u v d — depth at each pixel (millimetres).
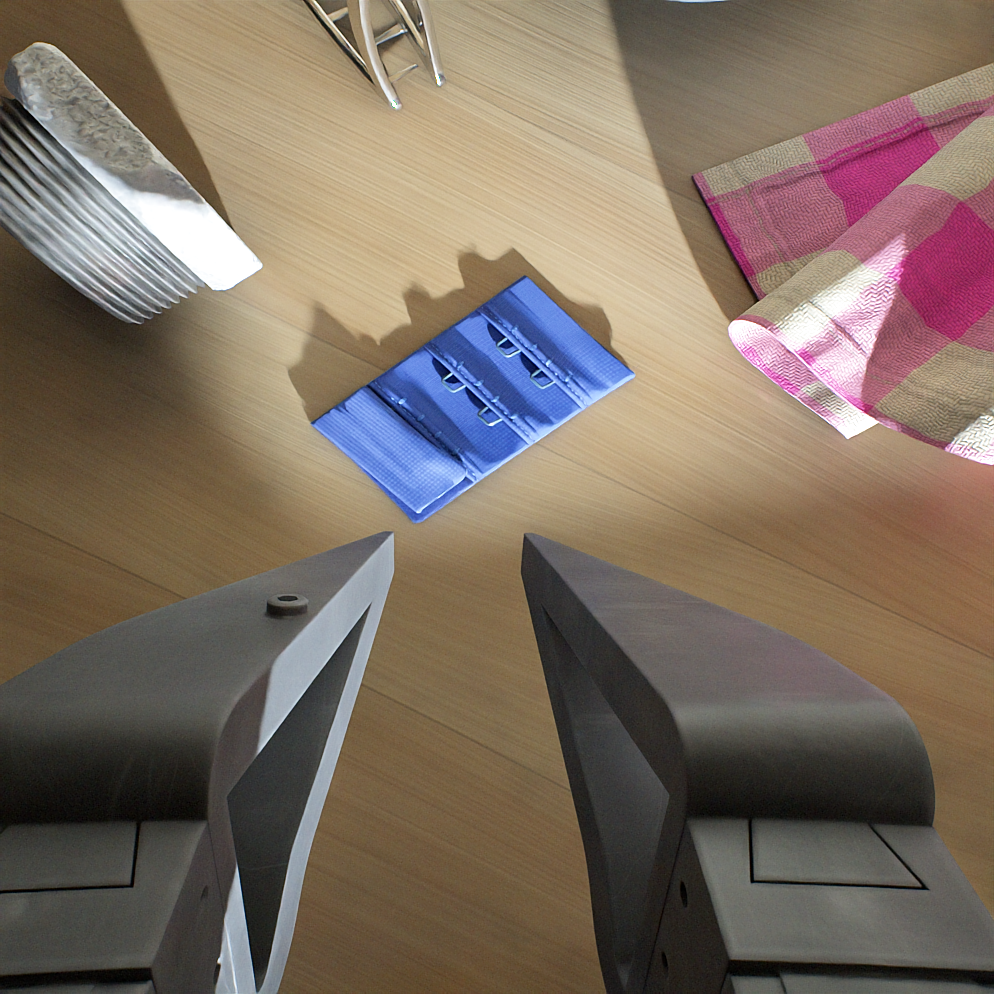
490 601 198
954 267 191
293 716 112
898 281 188
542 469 201
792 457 201
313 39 210
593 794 105
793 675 80
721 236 205
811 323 186
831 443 201
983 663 197
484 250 205
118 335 204
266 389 203
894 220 189
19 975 59
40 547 200
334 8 210
